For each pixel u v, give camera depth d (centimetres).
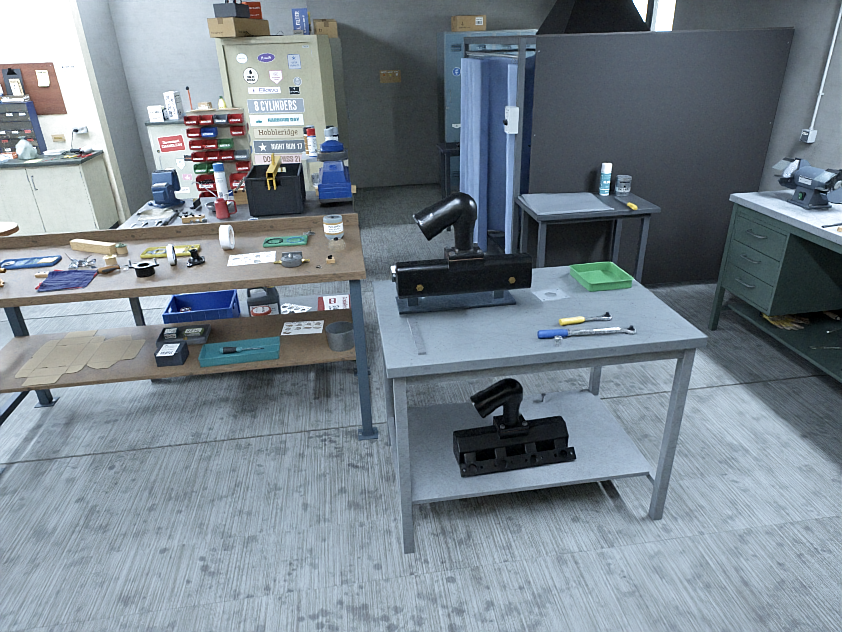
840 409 300.1
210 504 251.2
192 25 673.8
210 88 704.8
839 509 238.2
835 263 319.1
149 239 298.5
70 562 224.9
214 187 463.0
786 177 326.5
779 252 315.6
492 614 199.5
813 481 253.3
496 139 550.0
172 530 238.3
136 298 321.2
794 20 382.7
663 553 220.7
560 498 248.4
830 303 330.4
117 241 297.0
